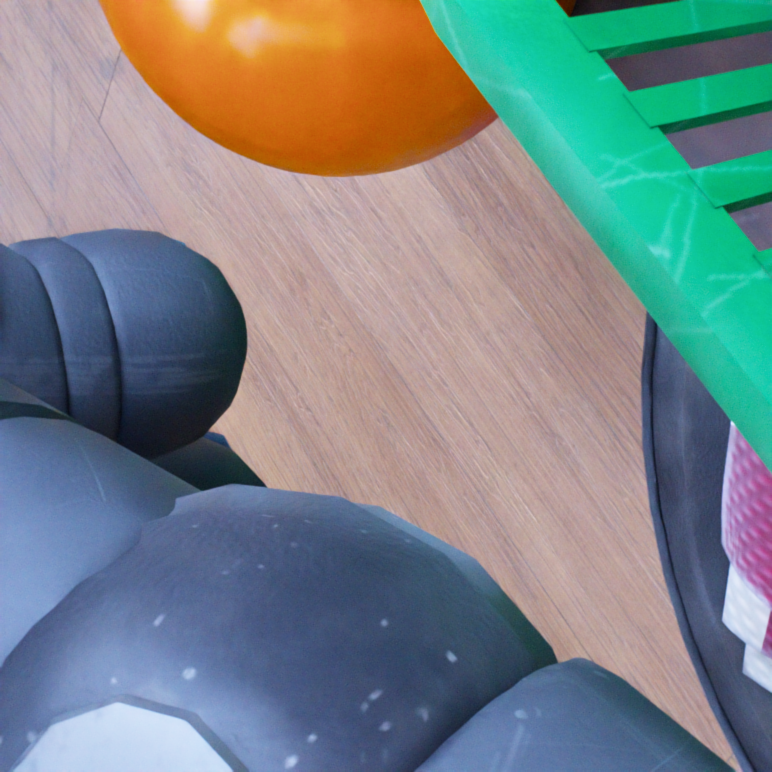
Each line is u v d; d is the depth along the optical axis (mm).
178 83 310
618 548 1488
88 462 103
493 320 1555
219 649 91
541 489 1545
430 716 91
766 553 699
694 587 758
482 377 1577
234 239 1821
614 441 1471
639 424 1447
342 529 99
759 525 700
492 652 96
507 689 96
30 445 102
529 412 1540
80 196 2029
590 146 260
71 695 91
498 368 1560
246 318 1829
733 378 245
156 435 183
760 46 308
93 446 106
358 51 294
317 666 90
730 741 767
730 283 249
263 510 100
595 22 272
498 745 89
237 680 90
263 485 208
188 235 1882
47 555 97
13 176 2135
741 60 312
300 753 89
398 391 1667
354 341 1703
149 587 93
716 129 318
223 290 186
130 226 1962
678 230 253
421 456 1658
